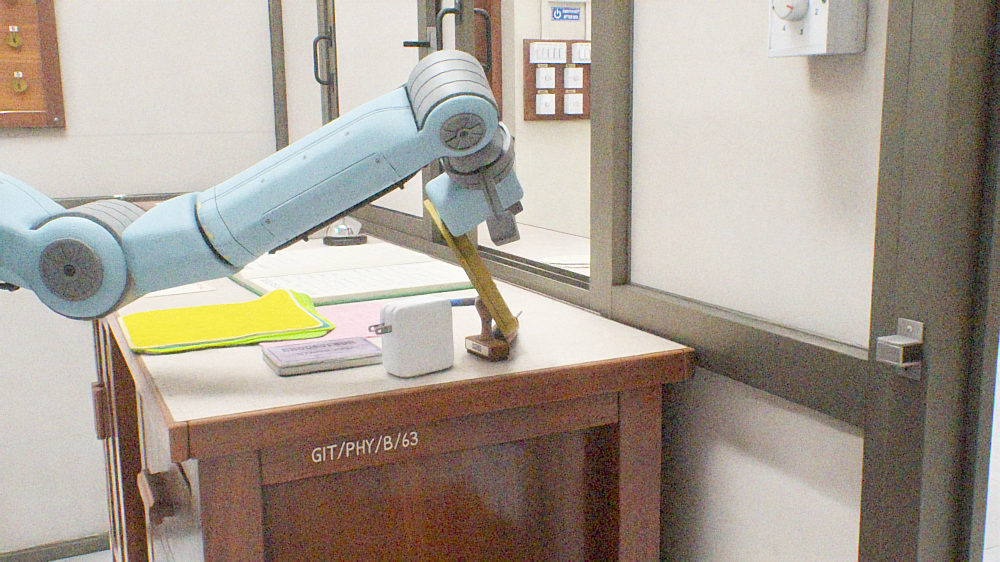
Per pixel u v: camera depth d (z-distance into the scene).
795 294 0.951
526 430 1.010
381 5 1.884
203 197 0.879
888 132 0.801
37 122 2.411
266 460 0.895
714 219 1.052
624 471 1.069
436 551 1.029
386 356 0.959
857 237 0.874
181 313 1.233
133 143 2.533
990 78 0.765
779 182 0.957
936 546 0.822
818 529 0.952
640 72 1.151
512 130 4.440
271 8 2.611
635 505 1.083
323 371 0.983
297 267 1.522
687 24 1.064
